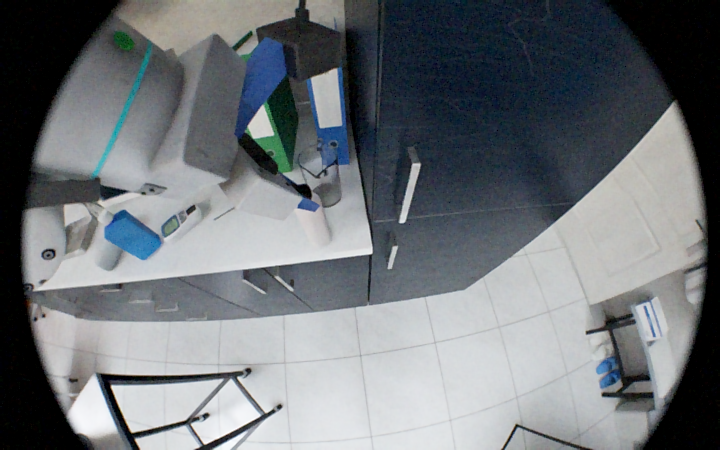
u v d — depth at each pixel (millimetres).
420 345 1186
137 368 1039
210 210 529
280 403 1032
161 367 1066
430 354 1160
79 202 72
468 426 962
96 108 53
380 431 972
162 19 334
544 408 960
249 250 472
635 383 844
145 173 97
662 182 643
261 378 1091
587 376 1010
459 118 242
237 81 118
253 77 138
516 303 1281
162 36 375
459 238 561
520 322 1222
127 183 95
